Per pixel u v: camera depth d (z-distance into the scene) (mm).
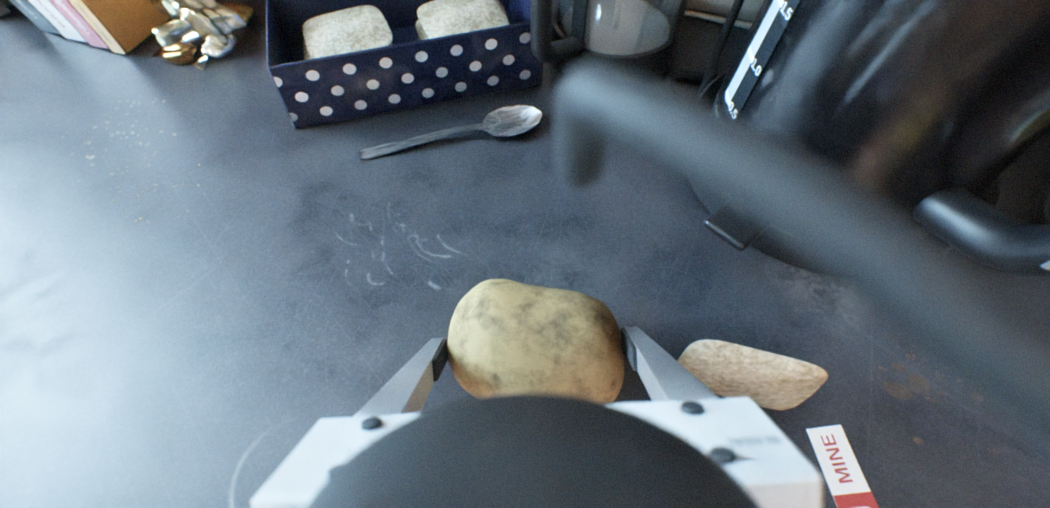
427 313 327
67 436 293
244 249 357
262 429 292
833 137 280
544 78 440
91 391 306
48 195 387
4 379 313
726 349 252
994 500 265
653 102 53
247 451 286
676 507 71
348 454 146
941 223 281
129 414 298
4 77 457
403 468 81
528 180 382
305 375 308
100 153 409
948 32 230
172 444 289
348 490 84
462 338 271
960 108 249
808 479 121
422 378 237
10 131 423
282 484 134
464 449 81
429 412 99
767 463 126
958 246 276
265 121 422
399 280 340
